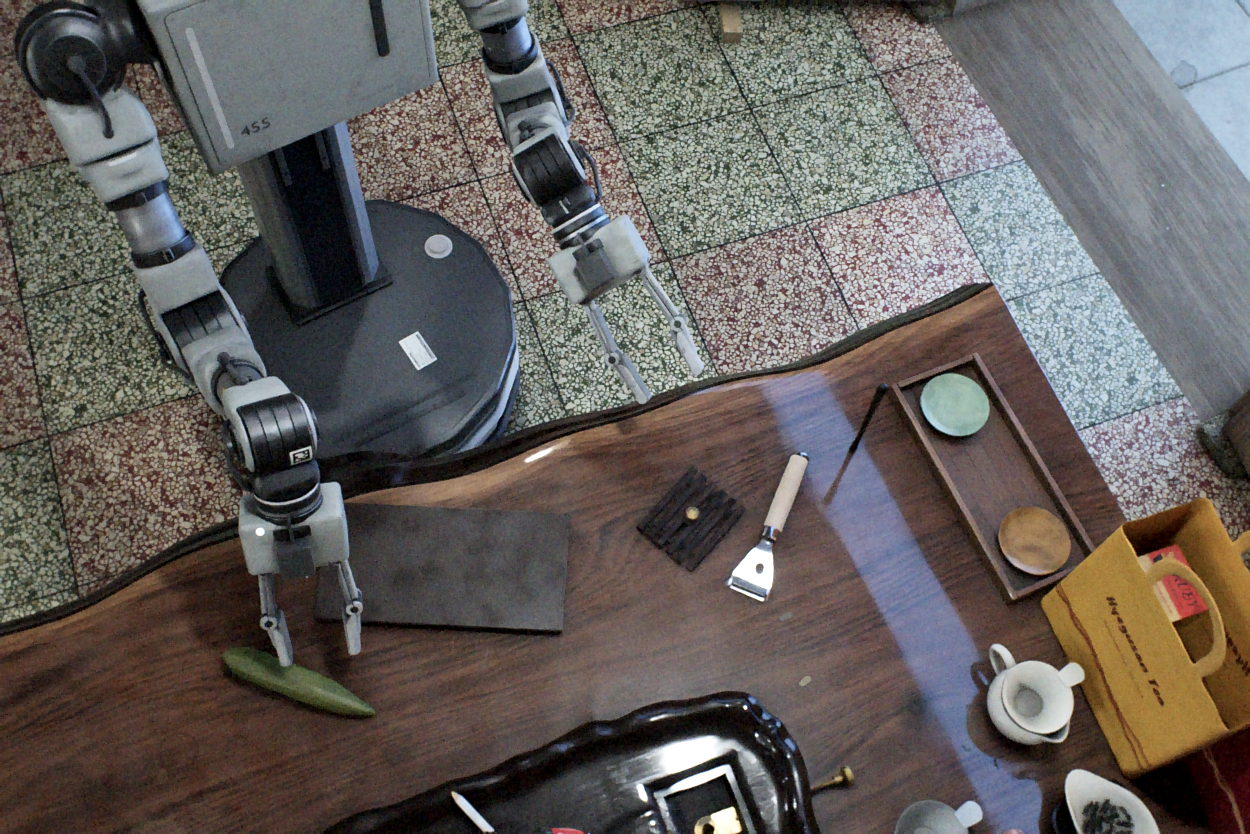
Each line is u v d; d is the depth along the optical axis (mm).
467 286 2264
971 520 1558
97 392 2418
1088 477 1619
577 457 1590
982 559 1557
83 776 1395
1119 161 2780
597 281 1439
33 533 2294
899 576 1548
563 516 1536
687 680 1478
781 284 2608
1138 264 2668
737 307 2579
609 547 1542
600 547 1541
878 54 2882
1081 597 1440
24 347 2450
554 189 1445
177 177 2634
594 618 1504
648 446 1602
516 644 1485
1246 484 2475
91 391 2419
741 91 2814
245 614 1482
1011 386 1668
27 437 2371
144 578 1493
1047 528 1572
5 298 2492
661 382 2496
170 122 2692
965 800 1438
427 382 2179
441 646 1479
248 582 1498
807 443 1616
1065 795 1447
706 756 1399
